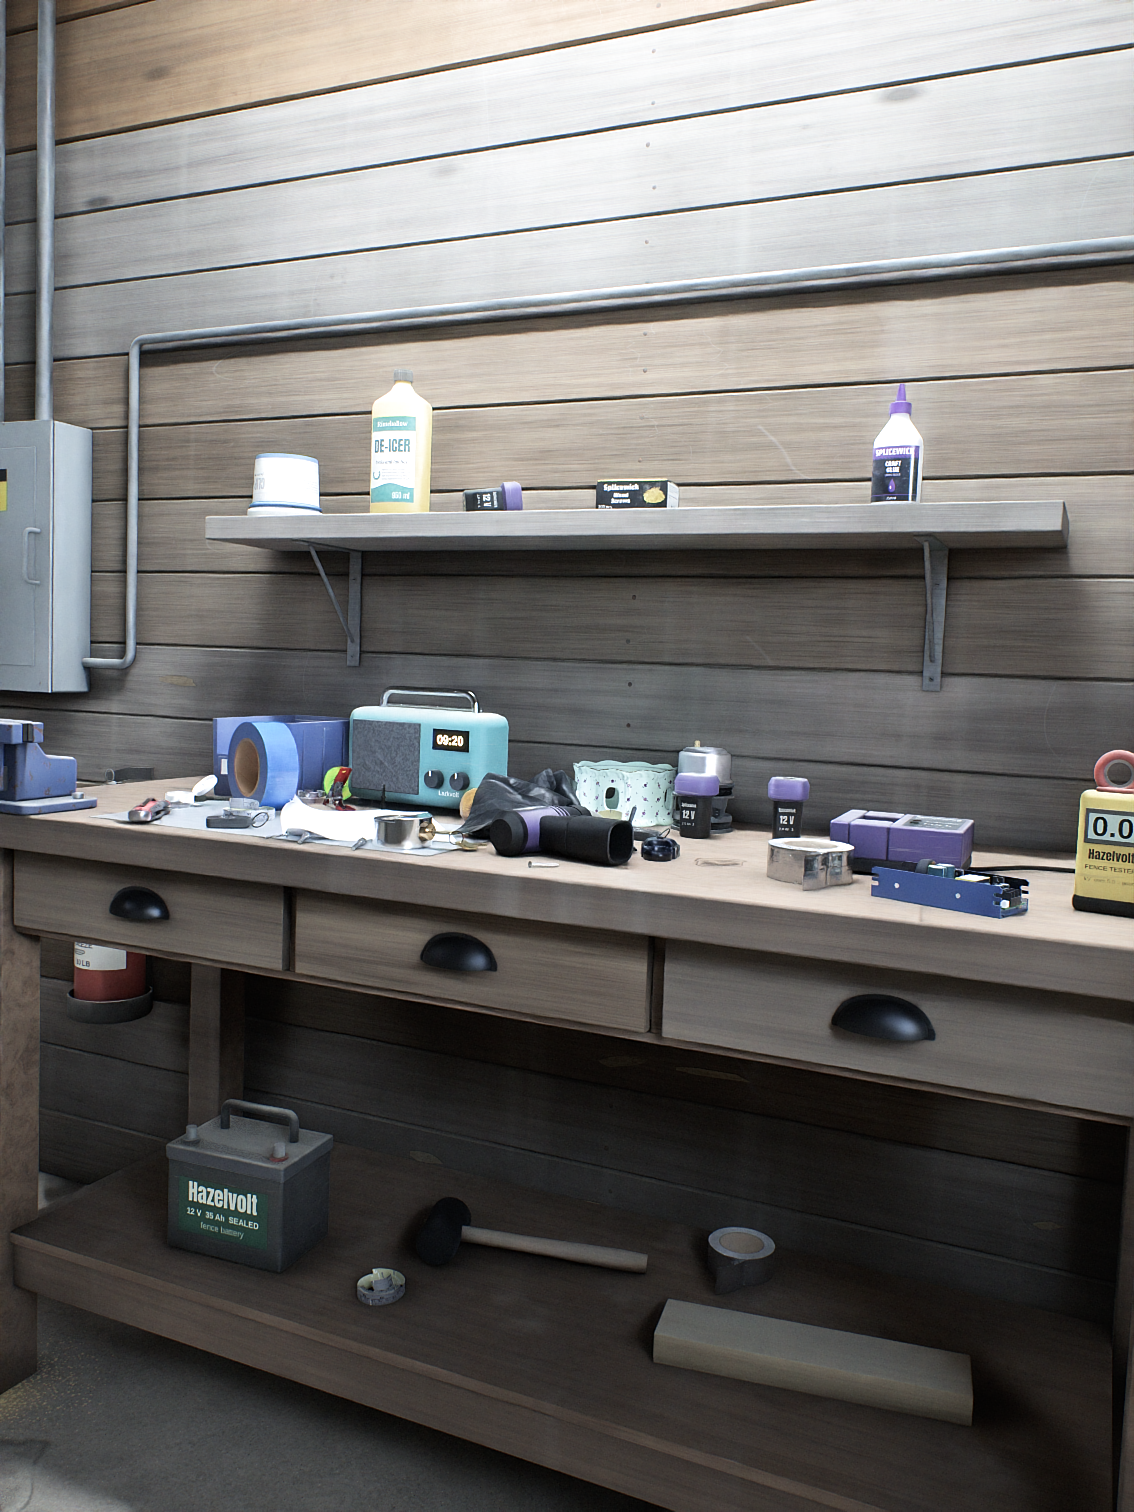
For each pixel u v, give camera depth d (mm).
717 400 1844
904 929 1154
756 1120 1876
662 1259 1760
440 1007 2104
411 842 1453
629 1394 1430
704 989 1299
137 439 2304
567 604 1964
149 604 2329
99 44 2310
